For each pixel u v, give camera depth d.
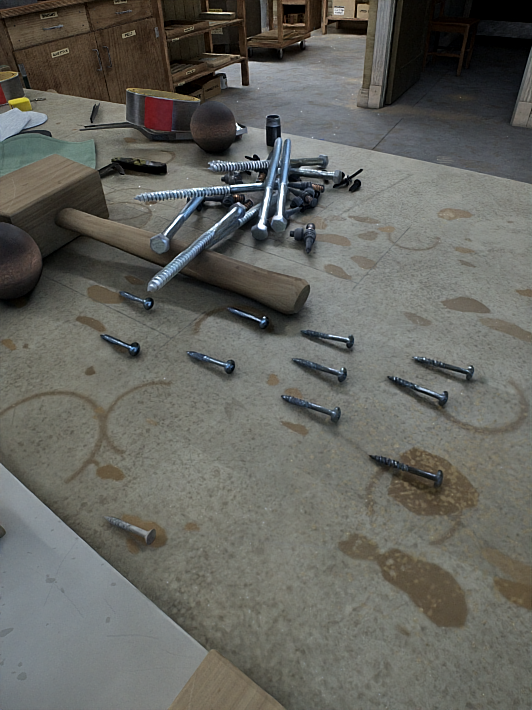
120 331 0.363
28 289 0.394
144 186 0.568
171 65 3.767
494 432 0.280
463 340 0.341
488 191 0.526
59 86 2.544
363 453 0.272
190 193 0.474
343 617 0.208
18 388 0.321
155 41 3.068
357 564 0.225
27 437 0.289
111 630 0.191
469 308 0.368
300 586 0.218
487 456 0.267
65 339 0.358
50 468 0.272
